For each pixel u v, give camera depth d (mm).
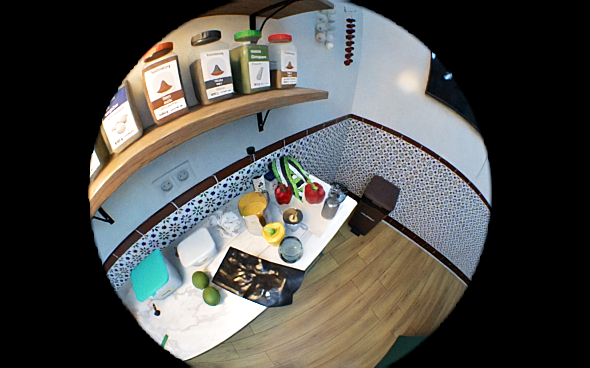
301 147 873
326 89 725
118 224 251
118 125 111
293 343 743
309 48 453
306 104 687
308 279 1154
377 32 471
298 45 411
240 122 484
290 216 553
